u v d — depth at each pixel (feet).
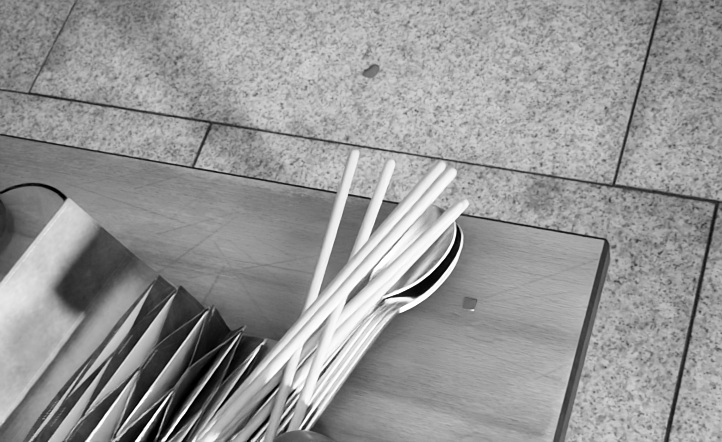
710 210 4.997
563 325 1.928
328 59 5.890
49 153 2.370
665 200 5.070
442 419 1.900
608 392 4.719
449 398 1.914
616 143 5.265
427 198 1.729
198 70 6.059
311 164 5.604
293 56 5.953
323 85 5.818
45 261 1.835
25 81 6.310
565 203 5.178
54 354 1.909
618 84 5.412
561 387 1.878
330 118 5.710
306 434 1.788
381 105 5.675
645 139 5.240
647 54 5.469
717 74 5.314
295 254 2.117
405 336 1.986
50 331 1.887
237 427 1.935
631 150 5.230
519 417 1.871
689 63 5.377
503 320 1.958
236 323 2.077
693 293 4.836
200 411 1.845
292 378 1.893
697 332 4.748
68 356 1.929
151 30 6.274
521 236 2.026
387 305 1.975
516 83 5.550
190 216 2.212
